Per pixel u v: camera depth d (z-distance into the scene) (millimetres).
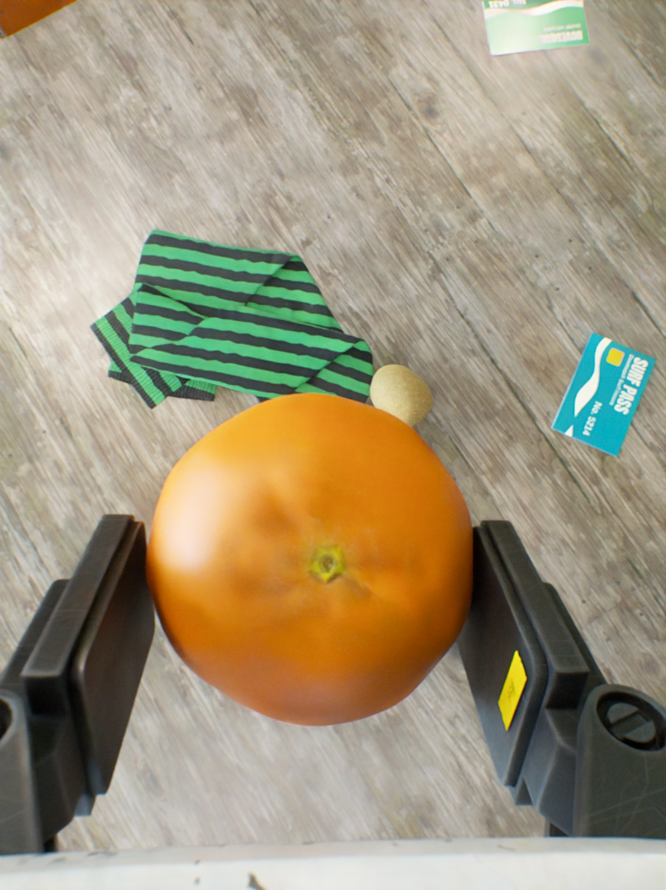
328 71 518
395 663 98
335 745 436
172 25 526
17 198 503
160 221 499
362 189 501
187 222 498
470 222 496
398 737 436
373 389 440
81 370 480
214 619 97
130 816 430
